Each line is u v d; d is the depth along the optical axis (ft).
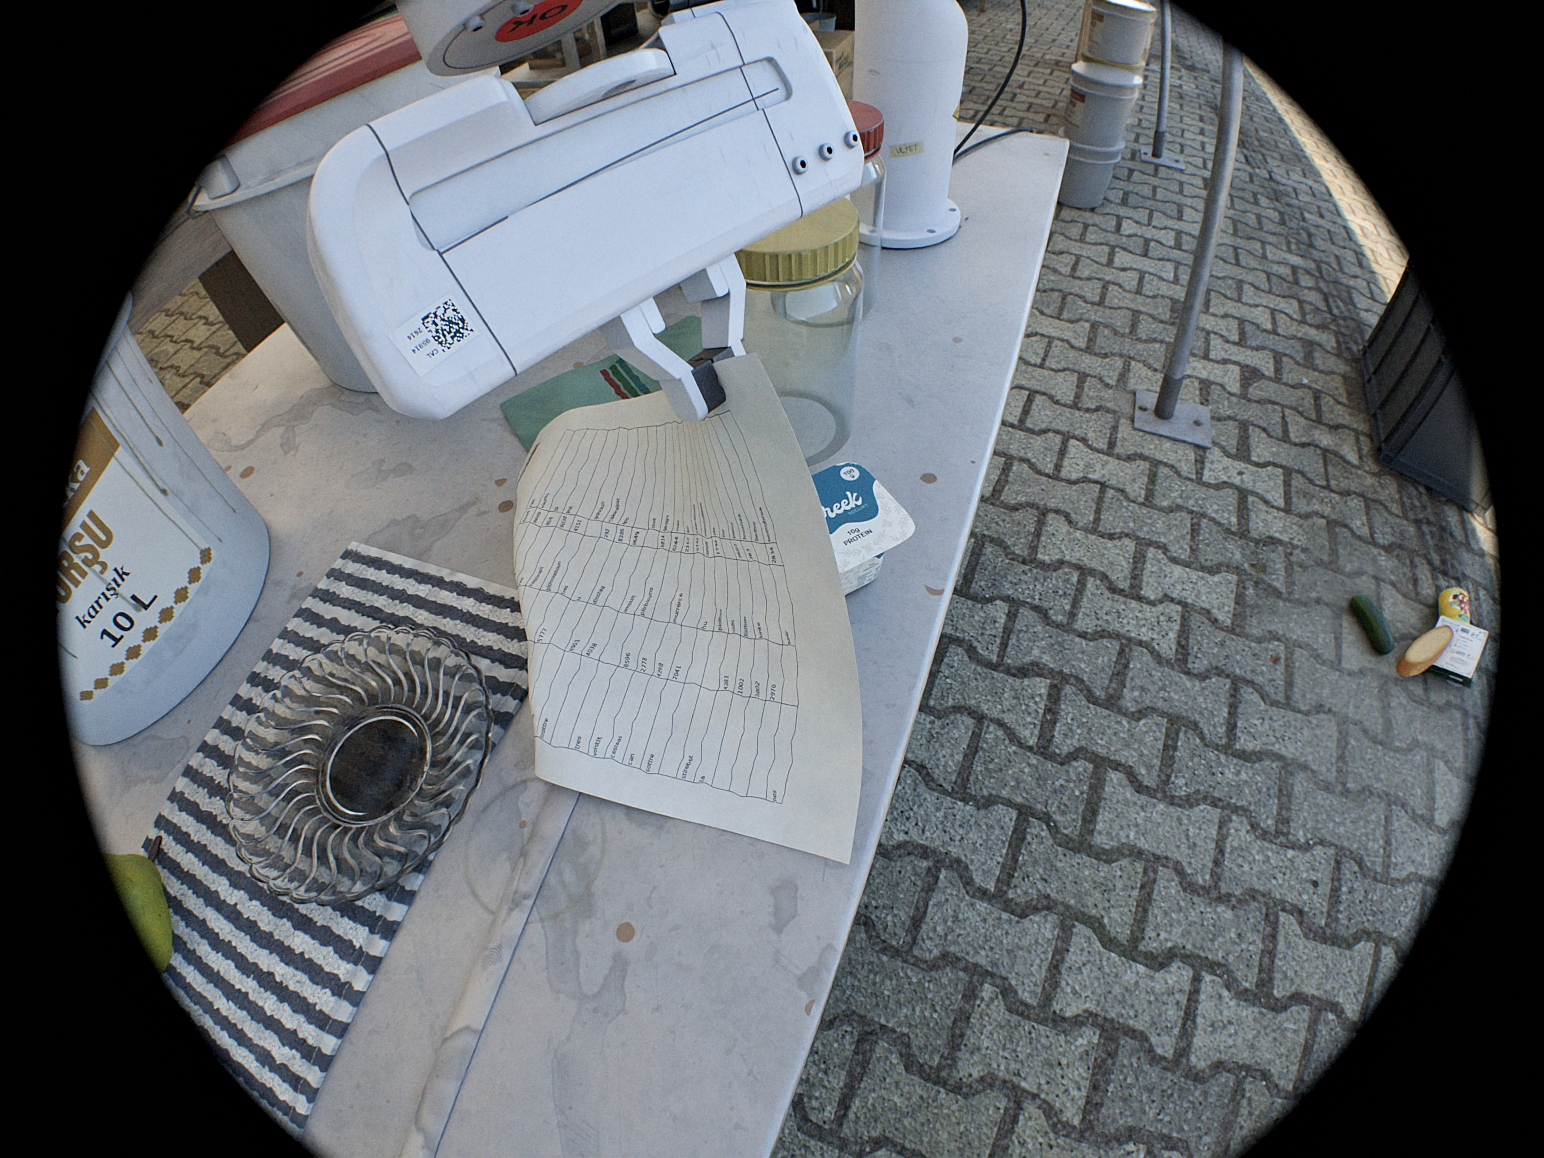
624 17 7.135
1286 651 3.930
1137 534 4.514
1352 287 6.517
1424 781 3.341
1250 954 2.954
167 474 0.986
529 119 0.522
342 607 1.199
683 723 1.005
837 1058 2.855
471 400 0.573
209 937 0.850
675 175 0.623
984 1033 2.877
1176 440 5.048
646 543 1.107
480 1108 0.749
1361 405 5.281
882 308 1.692
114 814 0.974
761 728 0.974
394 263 0.491
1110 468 4.882
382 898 0.893
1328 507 4.592
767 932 0.869
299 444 1.514
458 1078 0.763
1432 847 3.105
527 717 1.068
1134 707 3.772
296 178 1.061
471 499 1.362
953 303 1.695
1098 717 3.751
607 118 0.572
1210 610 4.132
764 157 0.678
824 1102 2.751
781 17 0.638
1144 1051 2.768
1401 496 4.645
